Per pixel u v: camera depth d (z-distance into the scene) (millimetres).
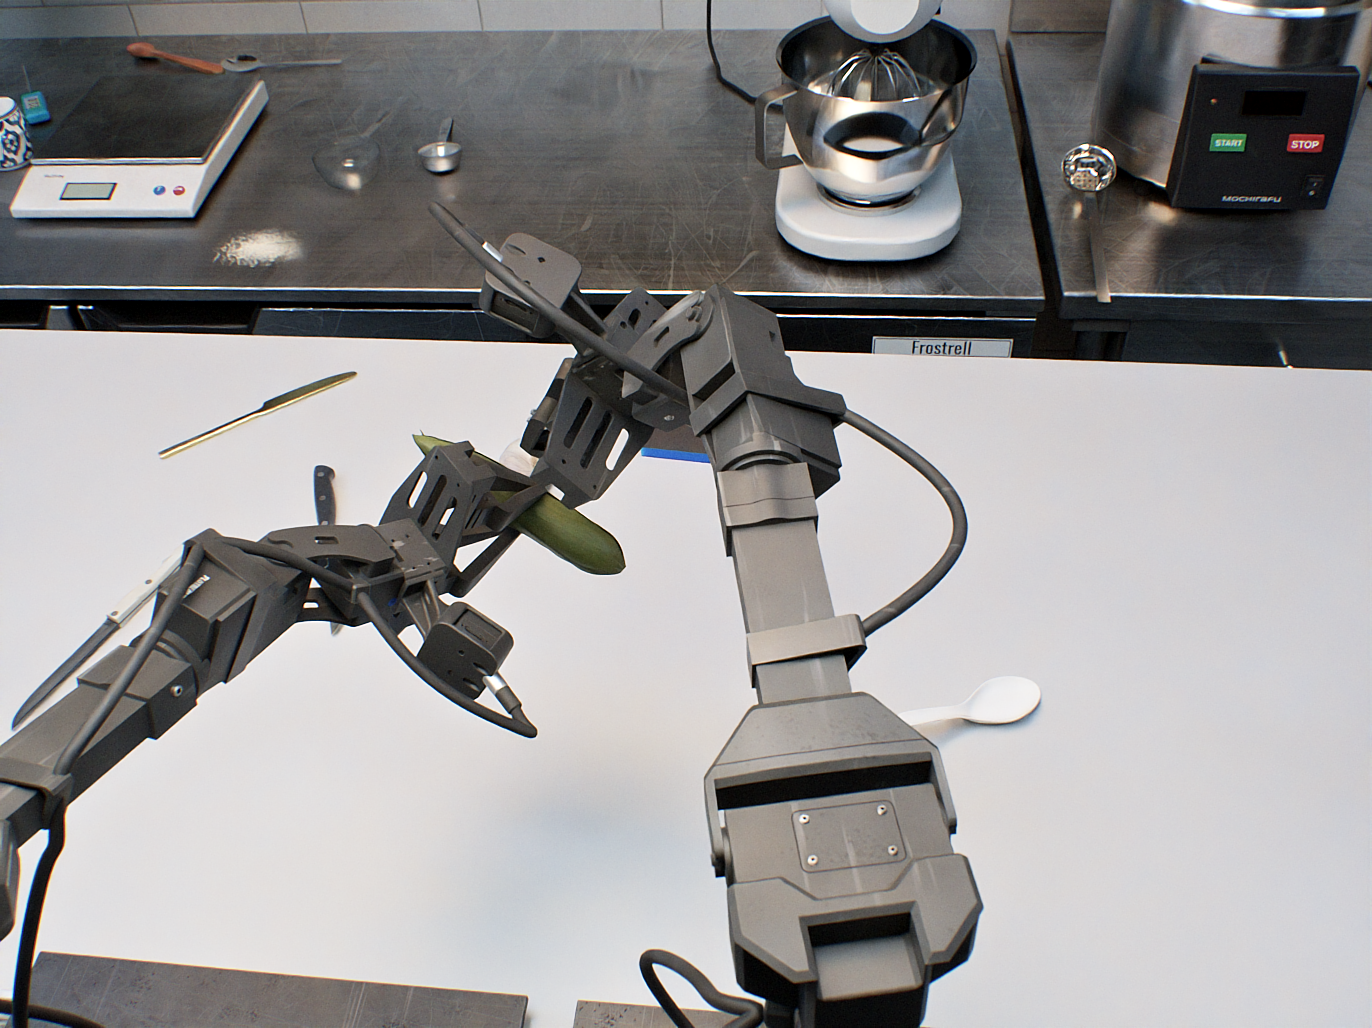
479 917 1022
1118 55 1648
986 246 1634
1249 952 974
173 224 1751
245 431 1446
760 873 522
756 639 597
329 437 1432
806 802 547
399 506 859
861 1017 508
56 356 1558
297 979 963
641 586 1260
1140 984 961
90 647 1223
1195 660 1169
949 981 969
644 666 1191
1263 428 1381
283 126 1929
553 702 1167
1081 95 1897
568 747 1132
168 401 1489
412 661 766
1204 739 1110
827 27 1608
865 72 1655
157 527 1344
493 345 1536
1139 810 1064
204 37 2159
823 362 1488
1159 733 1116
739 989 972
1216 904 1003
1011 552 1271
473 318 1648
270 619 748
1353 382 1428
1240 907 1000
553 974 986
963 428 1400
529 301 656
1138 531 1284
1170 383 1439
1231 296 1545
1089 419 1402
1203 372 1450
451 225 697
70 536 1340
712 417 680
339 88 2006
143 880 1056
